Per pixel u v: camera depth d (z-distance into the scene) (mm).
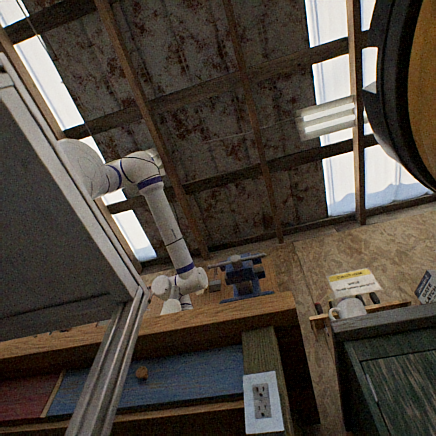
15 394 896
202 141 1853
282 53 1571
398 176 1973
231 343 829
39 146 394
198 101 1727
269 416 552
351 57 1517
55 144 425
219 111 1748
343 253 1850
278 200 2088
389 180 1989
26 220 489
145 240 2317
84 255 478
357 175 1878
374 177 1982
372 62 1587
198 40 1540
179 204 2119
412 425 566
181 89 1667
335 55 1551
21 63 1569
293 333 799
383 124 746
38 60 1602
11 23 1504
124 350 469
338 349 776
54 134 1724
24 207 476
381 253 1753
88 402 387
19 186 455
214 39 1537
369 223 2059
